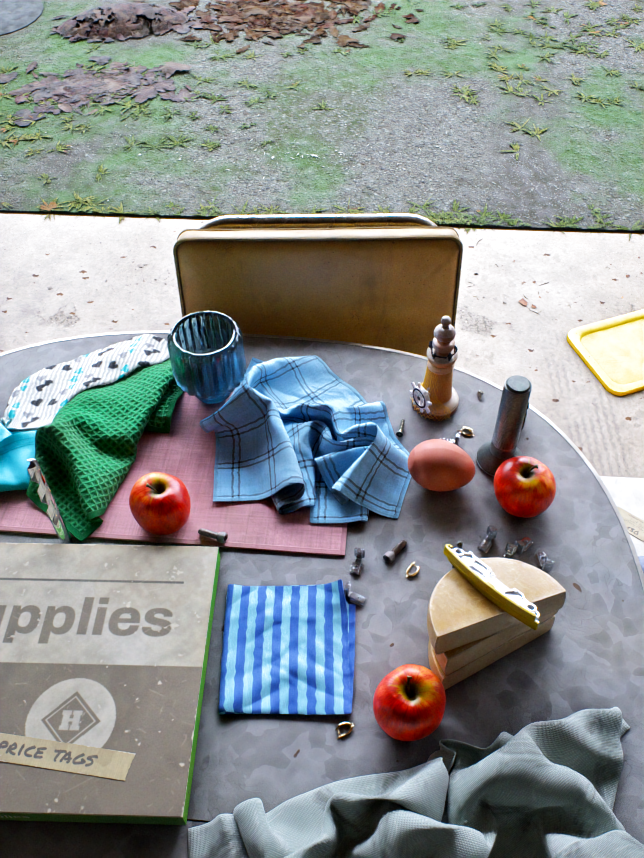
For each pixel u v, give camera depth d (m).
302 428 0.981
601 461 1.957
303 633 0.849
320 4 3.546
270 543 0.920
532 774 0.711
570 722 0.764
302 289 1.150
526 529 0.934
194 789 0.755
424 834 0.678
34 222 2.572
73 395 1.046
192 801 0.748
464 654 0.781
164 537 0.925
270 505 0.953
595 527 0.935
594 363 2.146
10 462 0.976
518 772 0.711
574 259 2.441
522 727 0.790
